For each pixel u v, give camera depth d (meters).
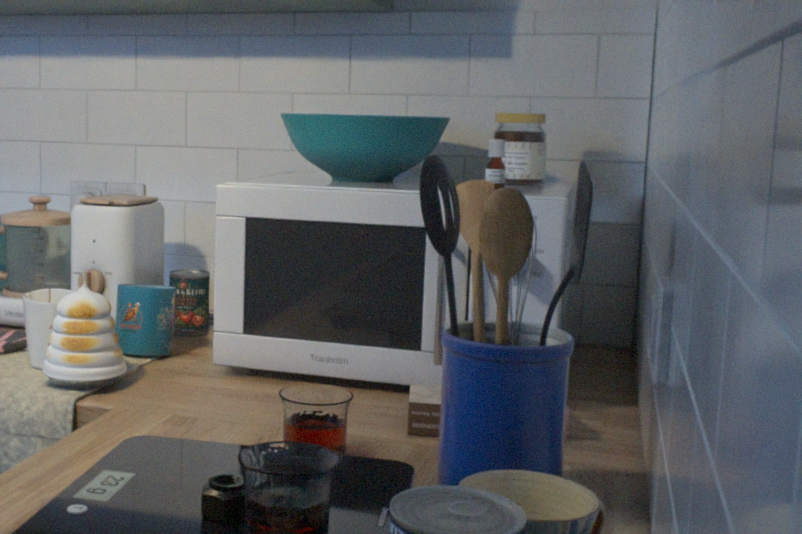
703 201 0.641
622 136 1.619
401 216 1.325
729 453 0.447
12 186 1.987
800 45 0.341
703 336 0.587
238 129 1.824
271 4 1.642
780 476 0.326
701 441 0.560
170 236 1.891
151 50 1.860
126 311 1.501
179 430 1.184
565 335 0.992
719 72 0.597
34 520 0.848
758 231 0.406
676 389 0.750
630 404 1.335
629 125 1.614
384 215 1.332
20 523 0.911
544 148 1.479
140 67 1.871
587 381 1.447
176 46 1.843
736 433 0.429
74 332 1.322
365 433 1.189
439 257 1.272
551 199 1.277
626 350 1.646
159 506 0.884
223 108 1.829
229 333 1.423
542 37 1.640
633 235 1.631
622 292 1.646
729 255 0.493
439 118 1.443
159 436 1.073
